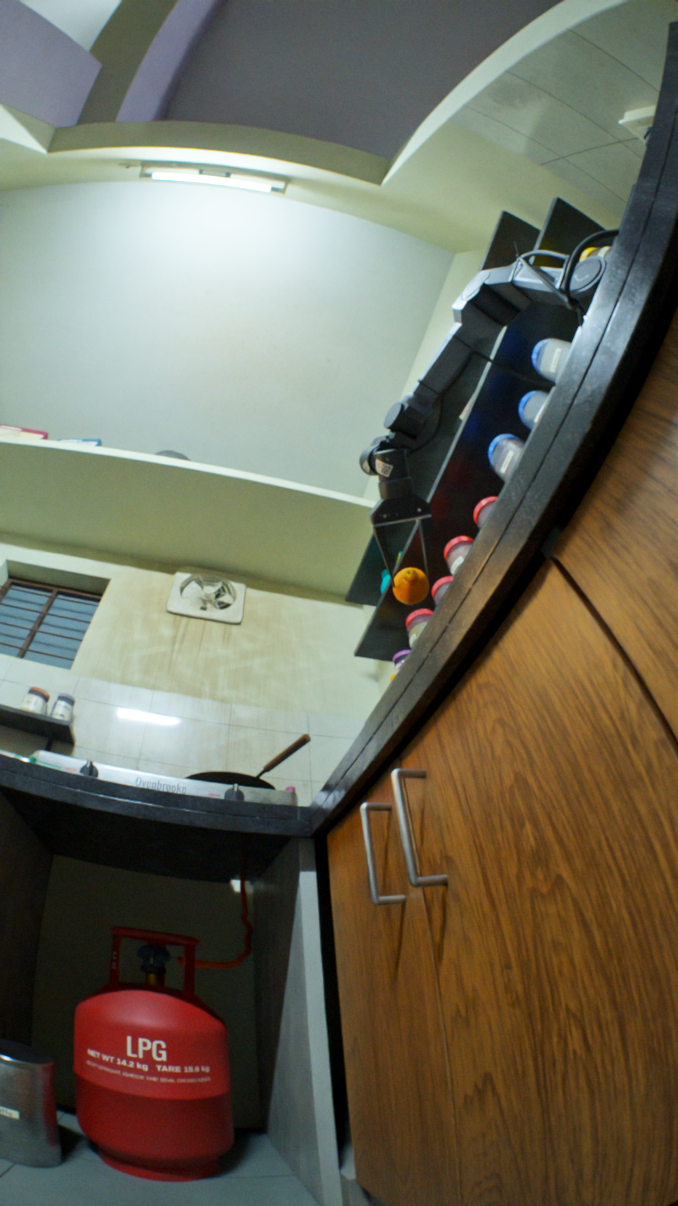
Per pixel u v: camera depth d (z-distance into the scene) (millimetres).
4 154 611
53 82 413
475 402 959
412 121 1144
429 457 1376
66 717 1231
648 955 128
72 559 1911
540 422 296
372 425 2341
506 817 288
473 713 368
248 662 1771
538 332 830
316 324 1942
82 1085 306
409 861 341
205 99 994
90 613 1872
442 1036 241
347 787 568
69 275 1575
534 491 299
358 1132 245
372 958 410
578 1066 115
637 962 131
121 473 1763
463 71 852
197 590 2043
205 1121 310
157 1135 245
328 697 1750
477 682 372
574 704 253
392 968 362
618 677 221
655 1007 102
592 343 234
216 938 927
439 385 658
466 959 265
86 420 2155
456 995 254
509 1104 132
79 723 1311
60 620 1779
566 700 261
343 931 510
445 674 401
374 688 1860
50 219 1319
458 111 401
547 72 184
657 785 172
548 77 195
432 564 1288
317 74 930
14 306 1609
